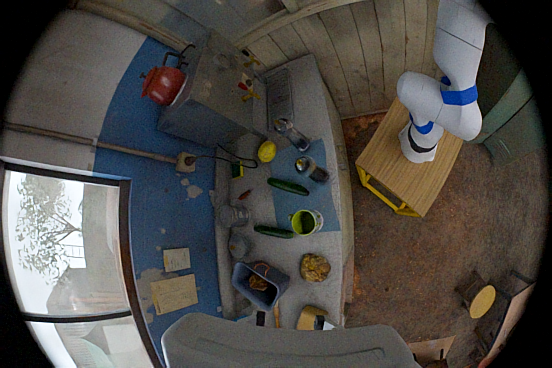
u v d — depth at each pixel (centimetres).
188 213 67.0
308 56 69.1
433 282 81.2
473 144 68.6
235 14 104.1
